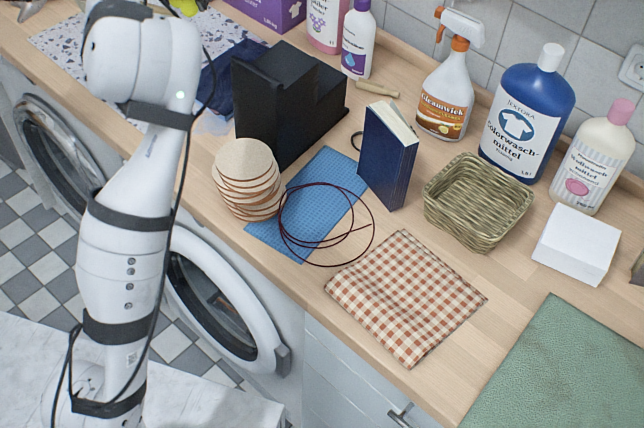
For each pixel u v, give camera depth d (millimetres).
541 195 1255
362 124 1352
